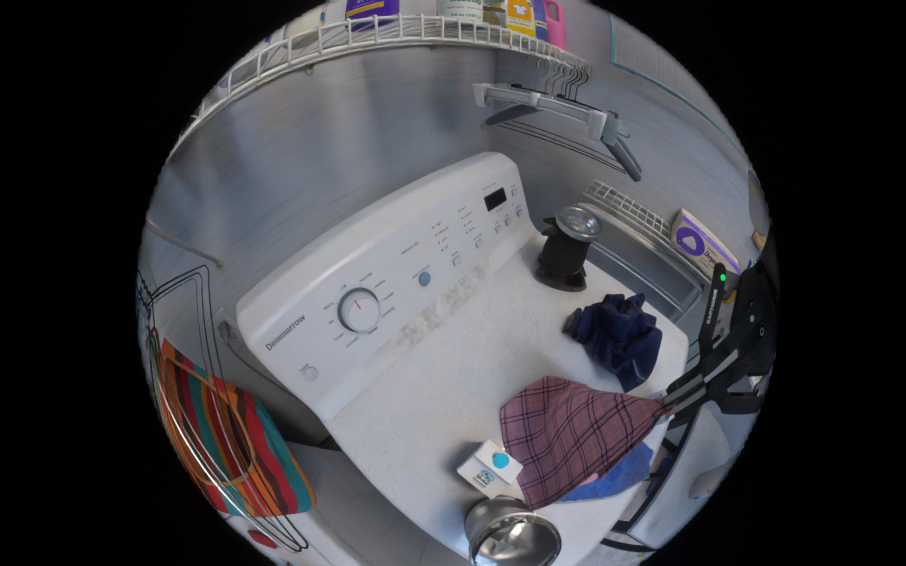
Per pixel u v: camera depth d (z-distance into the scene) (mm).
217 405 247
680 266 499
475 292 525
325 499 364
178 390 137
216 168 222
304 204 430
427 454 339
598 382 402
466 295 518
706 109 155
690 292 538
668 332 455
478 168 501
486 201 510
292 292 309
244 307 280
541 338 461
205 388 230
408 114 477
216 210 267
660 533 176
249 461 236
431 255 453
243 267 378
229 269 349
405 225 402
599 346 430
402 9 225
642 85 296
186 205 197
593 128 283
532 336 464
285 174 355
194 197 207
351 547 251
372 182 535
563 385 378
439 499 294
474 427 367
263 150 287
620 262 706
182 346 278
